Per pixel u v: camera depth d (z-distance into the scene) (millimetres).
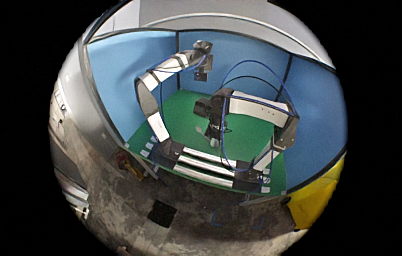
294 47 1097
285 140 236
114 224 623
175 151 629
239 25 596
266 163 363
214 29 666
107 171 1223
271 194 451
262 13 363
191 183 1303
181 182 1305
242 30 630
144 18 666
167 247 592
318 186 405
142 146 690
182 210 1024
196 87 1256
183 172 558
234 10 466
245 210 994
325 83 195
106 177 1142
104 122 1118
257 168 400
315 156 286
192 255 526
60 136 938
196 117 934
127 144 658
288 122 203
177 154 615
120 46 358
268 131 845
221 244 655
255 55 745
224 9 490
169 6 532
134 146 683
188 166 610
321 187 333
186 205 1078
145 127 825
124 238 506
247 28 590
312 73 308
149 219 865
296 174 413
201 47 335
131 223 746
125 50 413
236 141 757
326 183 280
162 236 713
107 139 1332
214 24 671
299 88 516
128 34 350
